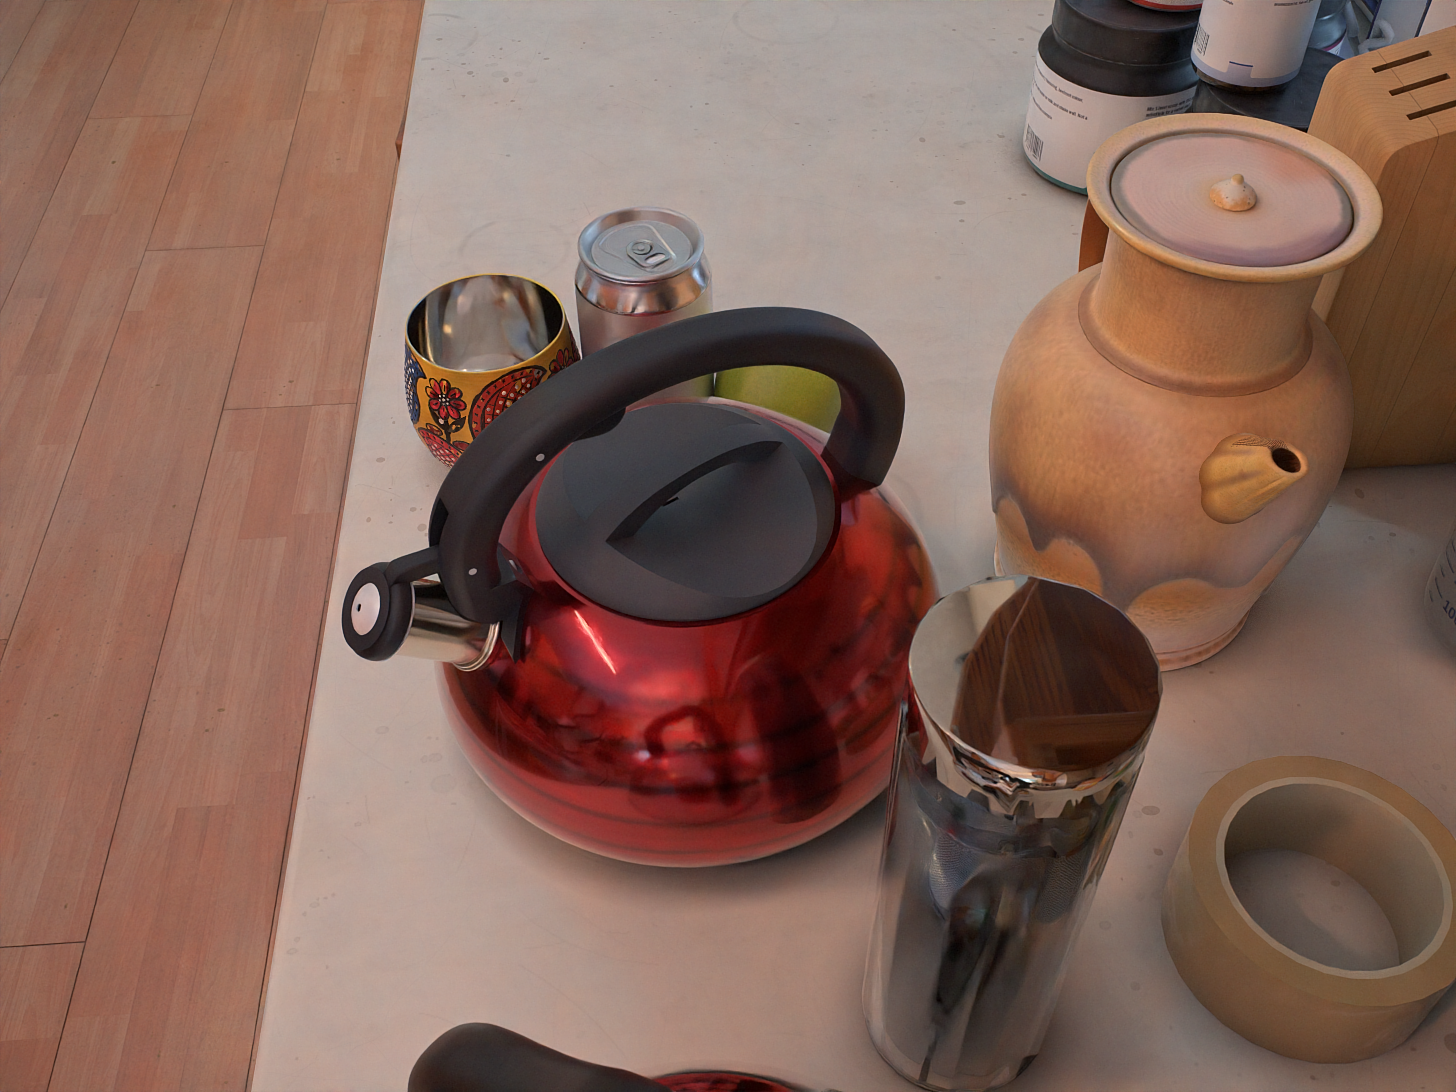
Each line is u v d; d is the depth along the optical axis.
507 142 0.961
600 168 0.938
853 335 0.534
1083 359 0.569
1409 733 0.628
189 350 2.240
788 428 0.595
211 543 1.957
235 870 1.613
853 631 0.538
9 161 2.612
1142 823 0.598
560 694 0.527
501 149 0.955
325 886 0.581
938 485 0.735
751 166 0.939
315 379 2.190
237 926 1.566
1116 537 0.576
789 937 0.564
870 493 0.580
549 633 0.531
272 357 2.227
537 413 0.490
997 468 0.622
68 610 1.877
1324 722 0.632
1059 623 0.400
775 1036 0.537
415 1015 0.543
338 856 0.590
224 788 1.688
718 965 0.556
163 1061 1.463
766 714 0.522
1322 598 0.681
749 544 0.545
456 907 0.574
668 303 0.663
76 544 1.958
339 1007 0.546
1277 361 0.553
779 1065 0.529
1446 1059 0.529
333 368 2.208
